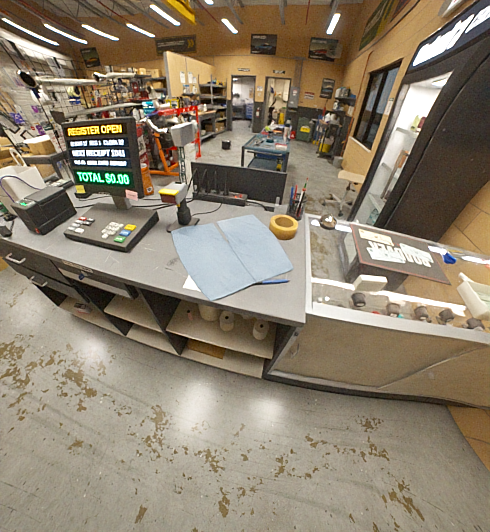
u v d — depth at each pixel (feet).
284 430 3.149
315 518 2.210
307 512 2.246
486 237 3.189
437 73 2.485
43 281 2.969
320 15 14.637
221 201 2.962
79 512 2.194
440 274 2.028
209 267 1.970
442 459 2.671
